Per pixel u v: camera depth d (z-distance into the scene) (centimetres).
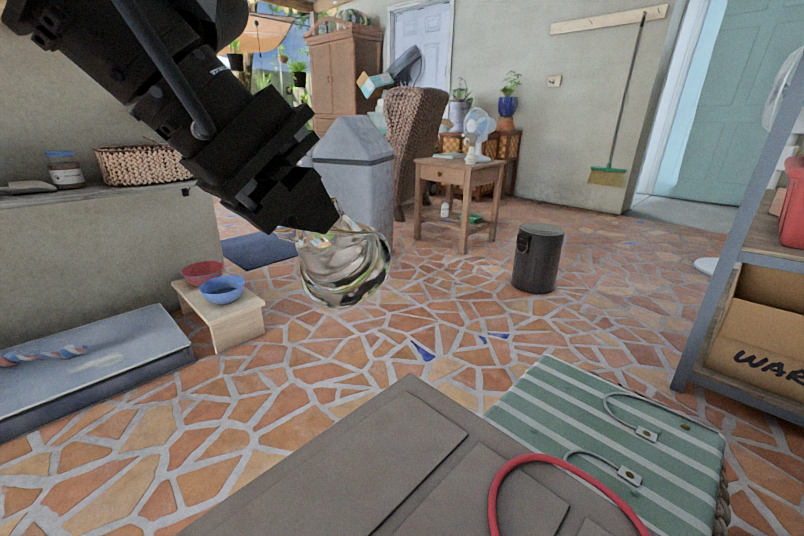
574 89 331.8
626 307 174.2
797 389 104.2
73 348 120.5
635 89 300.1
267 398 117.2
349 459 34.7
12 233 124.0
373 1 468.6
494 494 30.9
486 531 28.8
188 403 114.7
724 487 54.2
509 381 125.6
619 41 299.3
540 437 56.4
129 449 99.2
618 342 147.5
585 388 66.6
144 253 153.0
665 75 309.6
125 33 16.9
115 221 142.8
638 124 304.8
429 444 36.3
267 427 106.5
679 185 392.0
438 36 420.8
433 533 28.6
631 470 51.5
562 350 142.2
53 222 130.3
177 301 168.0
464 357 137.8
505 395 64.9
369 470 33.6
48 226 129.6
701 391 122.1
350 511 30.1
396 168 285.5
